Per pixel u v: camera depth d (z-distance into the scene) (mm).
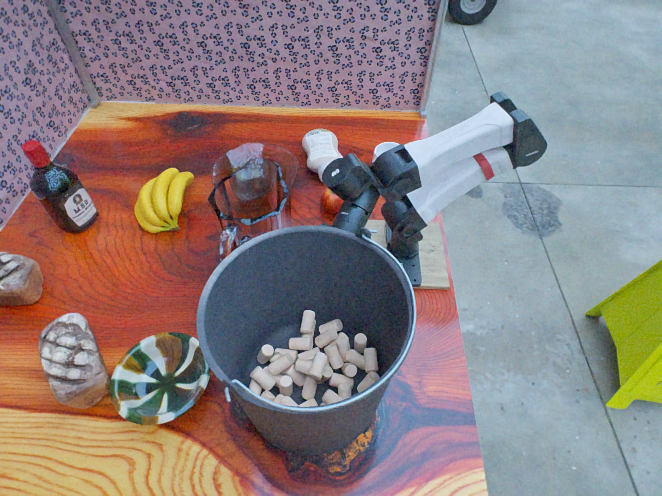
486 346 1733
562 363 1687
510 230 2141
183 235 1022
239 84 1331
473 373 1659
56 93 1214
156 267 960
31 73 1117
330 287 772
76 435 729
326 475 691
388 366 701
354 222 771
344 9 1147
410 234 870
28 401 766
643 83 3057
